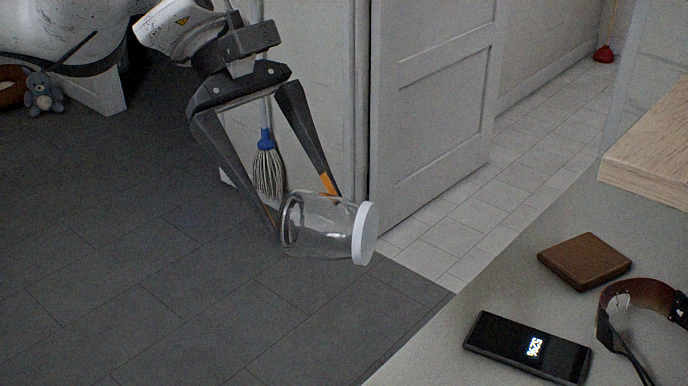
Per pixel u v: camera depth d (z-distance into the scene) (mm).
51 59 615
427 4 2112
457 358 774
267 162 2385
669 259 931
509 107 3435
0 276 2269
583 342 793
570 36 3794
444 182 2680
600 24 4116
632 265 921
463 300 862
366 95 2105
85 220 2568
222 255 2365
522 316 834
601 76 3811
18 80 3513
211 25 574
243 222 2546
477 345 777
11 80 3691
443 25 2234
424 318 2072
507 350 770
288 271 2283
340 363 1912
